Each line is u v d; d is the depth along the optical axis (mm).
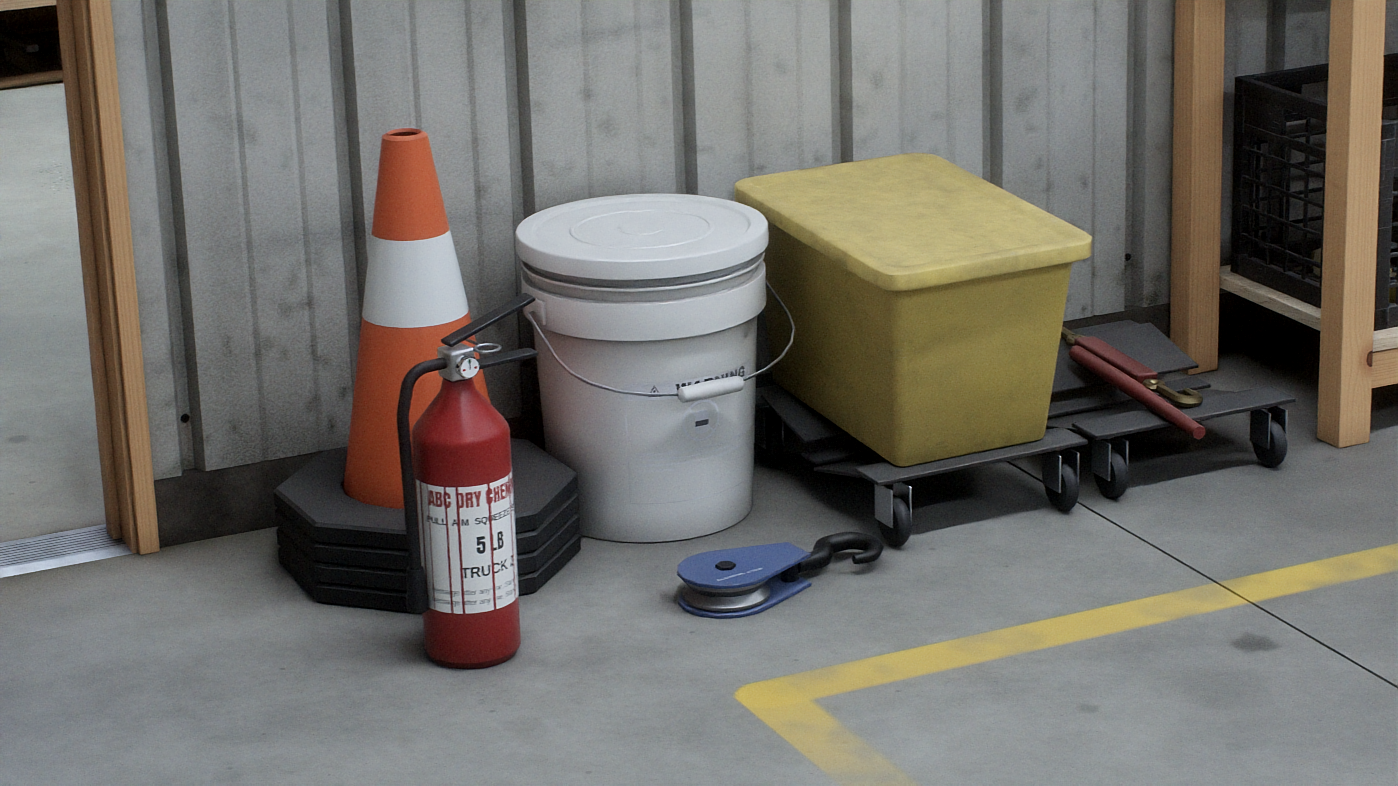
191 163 3905
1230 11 4487
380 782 3357
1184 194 4484
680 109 4187
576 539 3951
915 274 3815
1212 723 3435
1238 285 4490
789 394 4195
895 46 4275
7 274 5230
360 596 3810
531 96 4072
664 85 4147
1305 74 4489
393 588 3791
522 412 4193
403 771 3381
